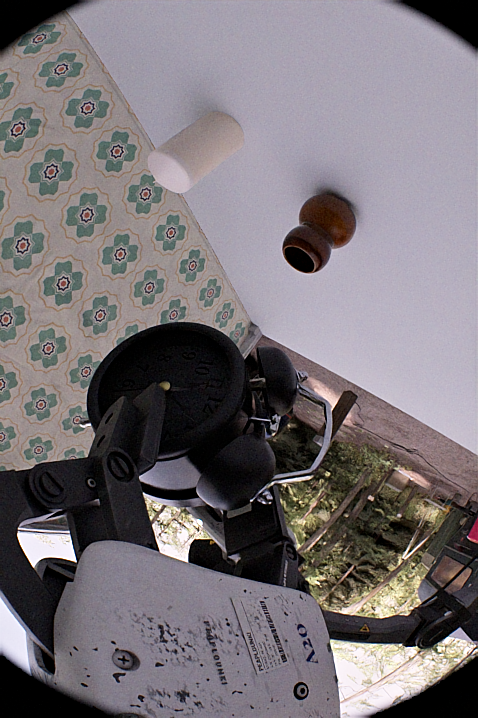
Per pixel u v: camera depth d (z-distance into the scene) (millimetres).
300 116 249
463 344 385
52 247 401
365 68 143
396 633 191
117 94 318
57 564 58
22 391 458
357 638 205
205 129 291
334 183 318
